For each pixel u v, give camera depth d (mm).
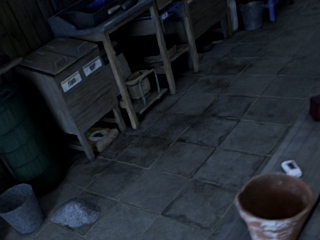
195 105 2752
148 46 3105
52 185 2533
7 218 2139
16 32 2379
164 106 2923
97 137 2749
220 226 1746
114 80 2868
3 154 2322
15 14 2332
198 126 2505
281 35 3204
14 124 2161
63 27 2448
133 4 2359
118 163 2512
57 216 2266
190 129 2512
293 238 582
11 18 2321
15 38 2387
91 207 2194
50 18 2466
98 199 2276
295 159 778
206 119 2538
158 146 2493
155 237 1846
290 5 3737
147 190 2165
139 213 2032
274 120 2242
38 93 2437
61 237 2120
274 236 566
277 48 3021
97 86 2456
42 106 2539
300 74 2559
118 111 2711
